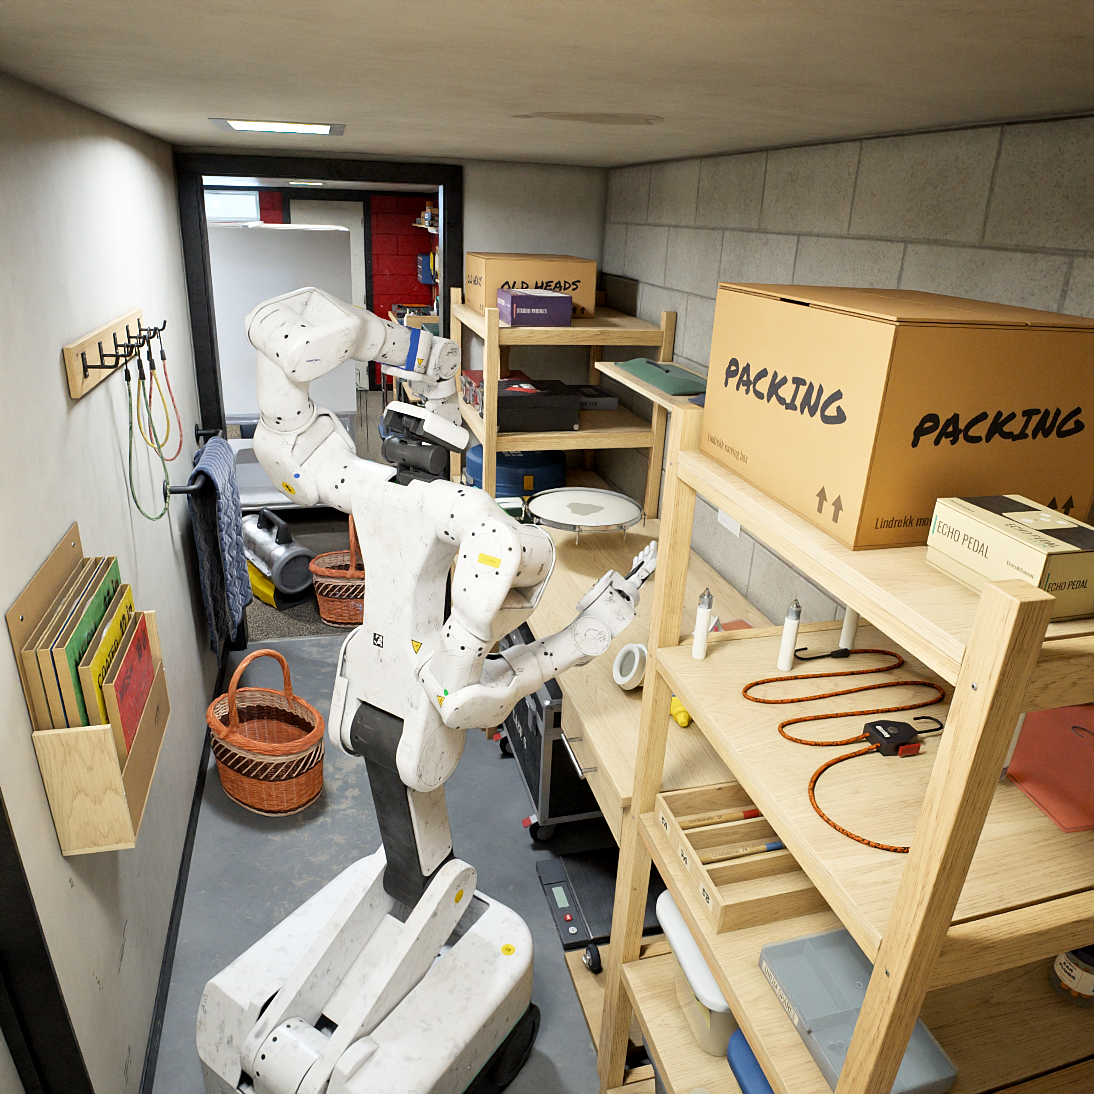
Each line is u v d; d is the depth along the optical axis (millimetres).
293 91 1443
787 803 961
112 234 1925
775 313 953
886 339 765
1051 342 806
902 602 727
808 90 1194
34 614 1291
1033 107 1183
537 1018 1835
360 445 6700
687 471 1157
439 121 1848
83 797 1312
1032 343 801
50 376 1444
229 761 2546
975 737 646
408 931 1583
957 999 1091
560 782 2377
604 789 1658
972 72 977
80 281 1651
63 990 1291
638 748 1415
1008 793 990
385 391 6311
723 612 2218
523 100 1462
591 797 2431
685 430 1172
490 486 2705
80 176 1672
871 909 810
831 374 854
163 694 1686
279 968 1627
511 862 2446
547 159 2893
